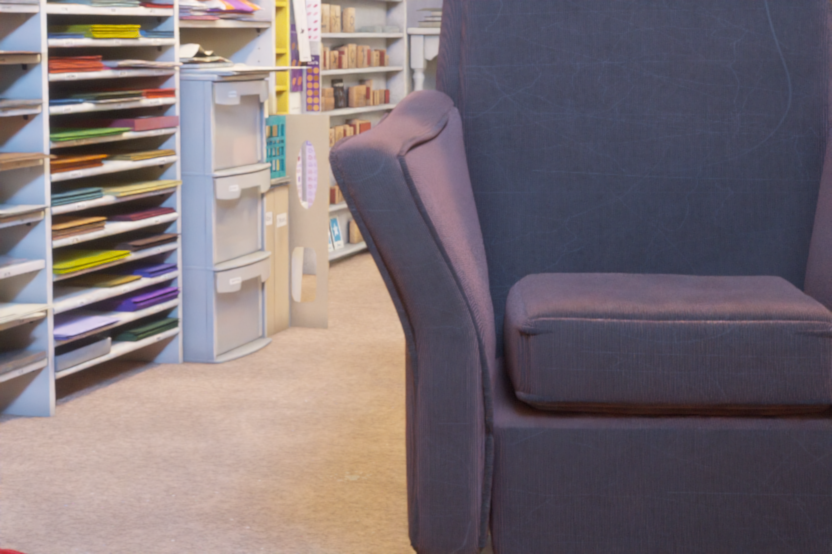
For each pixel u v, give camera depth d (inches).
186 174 159.32
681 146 99.02
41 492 116.08
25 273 137.60
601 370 82.50
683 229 99.12
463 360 81.80
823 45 99.29
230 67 167.21
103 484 118.19
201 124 158.33
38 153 134.75
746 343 82.23
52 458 125.25
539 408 83.90
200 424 136.22
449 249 82.05
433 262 81.30
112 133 144.51
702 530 83.42
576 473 83.17
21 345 138.50
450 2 100.61
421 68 250.84
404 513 111.46
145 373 156.22
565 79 99.34
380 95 244.39
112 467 122.77
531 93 99.30
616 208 99.15
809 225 98.92
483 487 83.44
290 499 114.65
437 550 83.38
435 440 82.30
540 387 82.94
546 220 99.18
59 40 137.07
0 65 135.97
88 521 109.32
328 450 128.01
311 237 179.34
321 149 178.06
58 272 137.82
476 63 99.45
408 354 83.28
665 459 83.00
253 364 160.64
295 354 165.66
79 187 150.95
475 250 89.32
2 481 118.85
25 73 135.44
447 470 82.48
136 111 158.83
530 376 83.14
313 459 125.32
